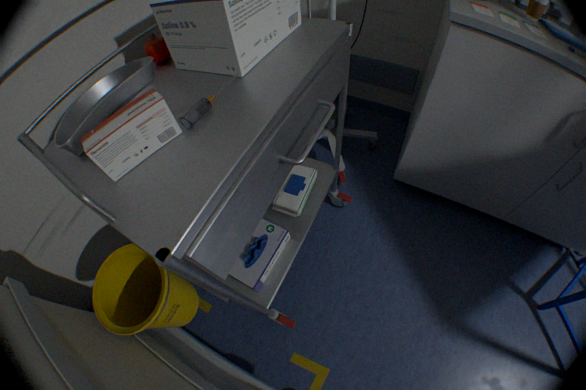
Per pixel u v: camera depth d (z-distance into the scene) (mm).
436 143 879
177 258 248
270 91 369
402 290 980
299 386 813
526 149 675
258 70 408
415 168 1041
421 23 977
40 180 431
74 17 333
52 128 425
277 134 357
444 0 837
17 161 366
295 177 908
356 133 1310
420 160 989
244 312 988
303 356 876
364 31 1152
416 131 885
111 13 439
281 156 393
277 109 344
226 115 347
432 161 959
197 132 333
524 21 496
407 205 1197
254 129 325
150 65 407
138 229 256
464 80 636
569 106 480
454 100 706
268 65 415
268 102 354
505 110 627
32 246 439
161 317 458
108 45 473
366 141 1448
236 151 306
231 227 328
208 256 297
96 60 463
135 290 559
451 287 957
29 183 406
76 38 394
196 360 650
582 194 633
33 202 425
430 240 1086
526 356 726
